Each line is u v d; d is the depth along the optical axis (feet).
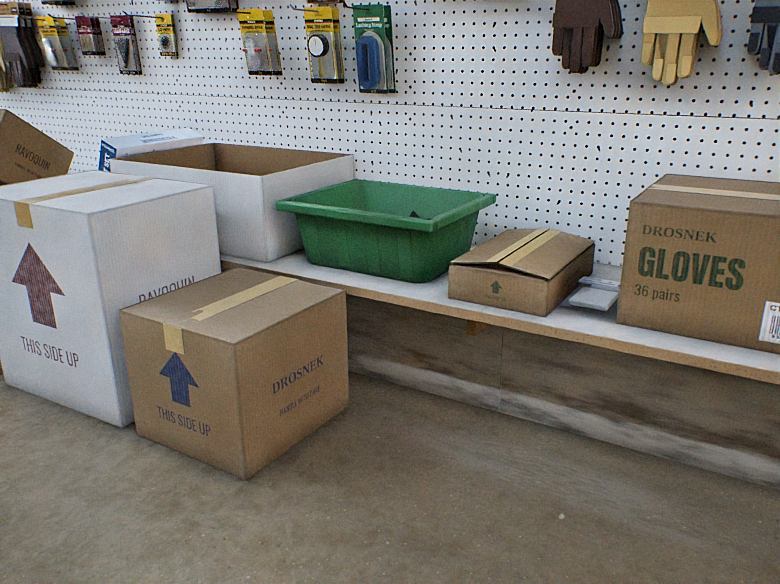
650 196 3.877
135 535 3.617
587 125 4.869
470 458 4.266
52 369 4.841
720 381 3.943
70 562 3.434
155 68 6.916
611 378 4.285
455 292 4.367
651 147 4.691
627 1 4.505
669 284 3.769
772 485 3.966
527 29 4.890
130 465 4.221
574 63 4.546
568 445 4.399
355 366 5.375
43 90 7.952
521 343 4.544
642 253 3.796
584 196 5.029
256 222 5.084
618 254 5.025
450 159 5.523
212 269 5.108
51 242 4.401
